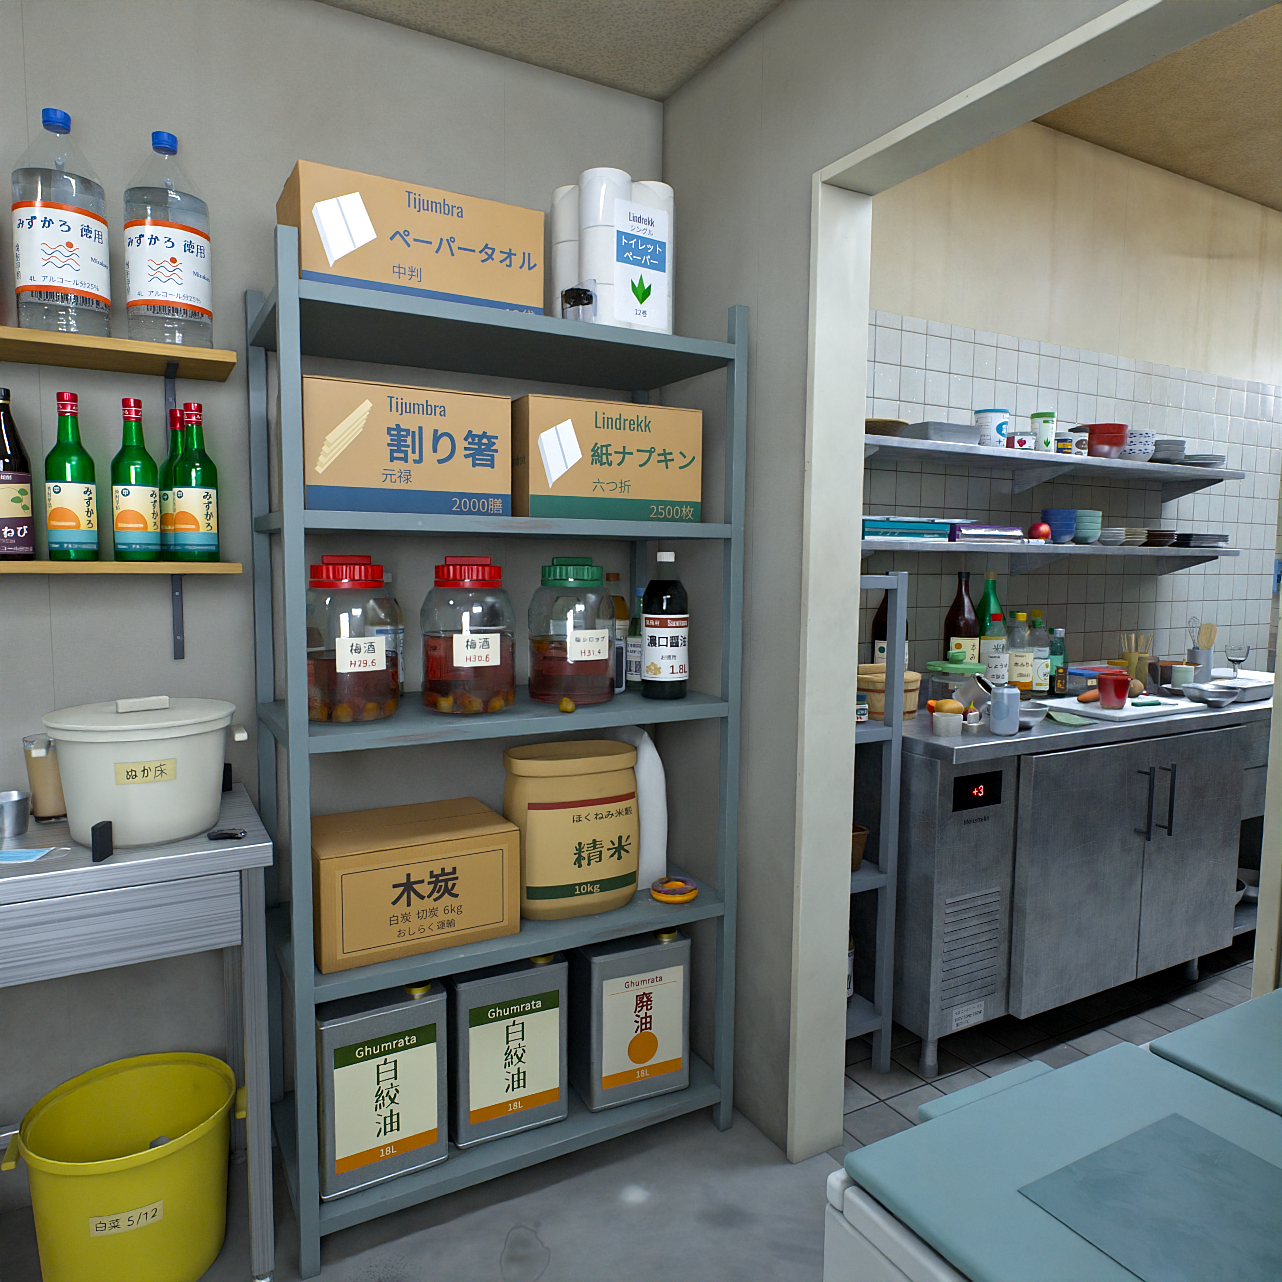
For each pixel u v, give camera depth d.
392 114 1.961
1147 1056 0.738
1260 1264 0.518
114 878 1.412
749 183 1.973
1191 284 3.389
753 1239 1.728
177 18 1.754
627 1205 1.815
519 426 1.815
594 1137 1.891
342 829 1.781
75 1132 1.700
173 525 1.743
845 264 1.811
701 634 2.199
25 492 1.558
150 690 1.826
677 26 1.944
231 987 1.889
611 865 1.922
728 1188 1.867
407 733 1.629
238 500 1.876
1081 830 2.365
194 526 1.668
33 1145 1.591
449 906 1.745
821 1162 1.951
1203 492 3.535
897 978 2.297
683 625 1.980
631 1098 1.981
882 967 2.265
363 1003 1.715
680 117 2.202
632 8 1.882
